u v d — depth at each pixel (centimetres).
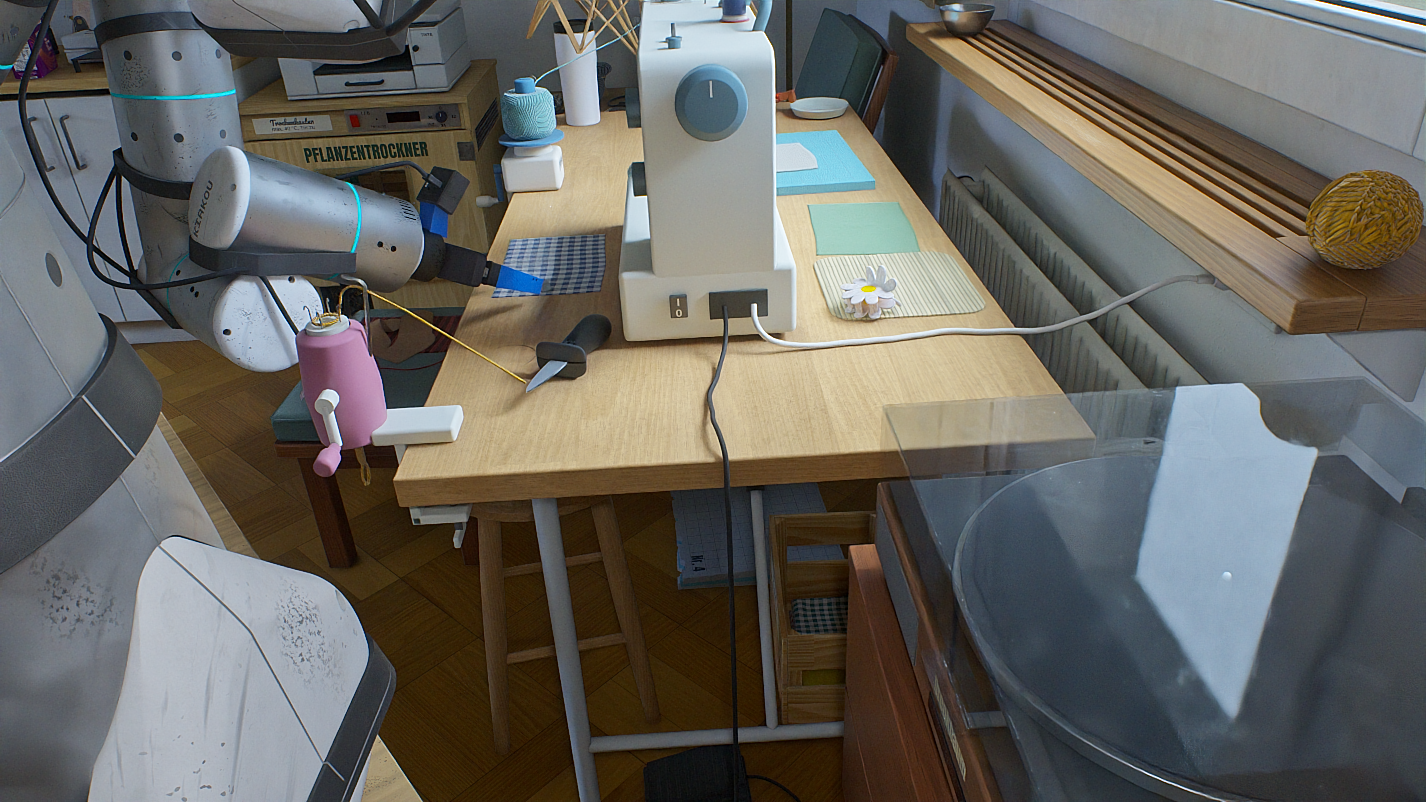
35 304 21.8
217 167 86.3
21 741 24.2
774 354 99.7
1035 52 148.0
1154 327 120.7
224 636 27.3
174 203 90.9
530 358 101.4
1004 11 173.6
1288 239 77.9
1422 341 75.4
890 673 63.7
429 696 160.9
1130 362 114.3
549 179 150.1
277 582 30.5
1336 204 70.0
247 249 87.2
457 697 160.5
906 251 122.6
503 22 297.5
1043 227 140.9
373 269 96.0
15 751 24.2
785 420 88.2
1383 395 81.4
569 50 179.0
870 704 70.0
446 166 260.9
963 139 196.2
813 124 179.6
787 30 282.2
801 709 147.6
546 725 154.4
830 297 110.9
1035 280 125.8
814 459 83.4
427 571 189.2
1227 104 106.1
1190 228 81.8
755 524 122.0
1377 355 75.8
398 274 98.1
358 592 184.7
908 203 138.6
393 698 160.9
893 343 100.6
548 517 99.8
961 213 156.7
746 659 165.0
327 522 185.7
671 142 91.7
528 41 300.4
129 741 25.7
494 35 299.2
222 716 27.1
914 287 112.3
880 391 92.0
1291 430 94.2
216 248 86.2
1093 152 100.9
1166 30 113.8
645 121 90.6
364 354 84.2
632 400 92.7
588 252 127.3
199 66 87.9
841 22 226.9
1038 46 151.3
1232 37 100.5
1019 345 98.9
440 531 200.3
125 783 25.8
